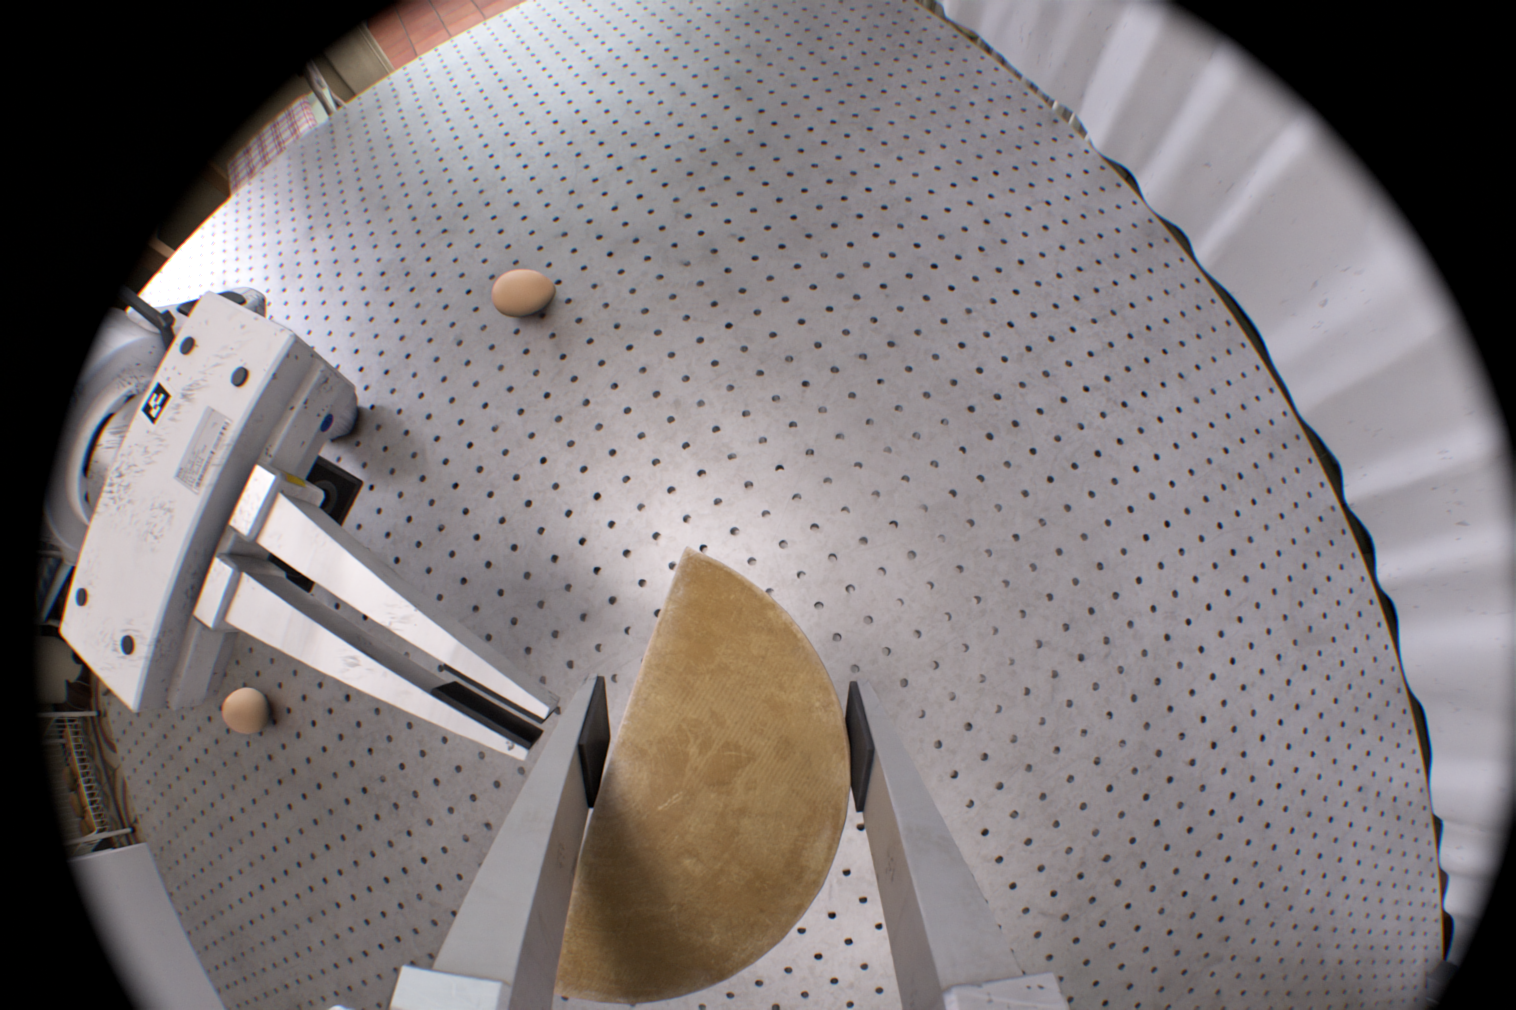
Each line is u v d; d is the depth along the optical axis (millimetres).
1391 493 394
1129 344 474
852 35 502
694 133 496
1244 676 457
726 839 177
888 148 490
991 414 473
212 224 523
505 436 484
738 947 174
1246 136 321
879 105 494
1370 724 449
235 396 133
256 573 156
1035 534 468
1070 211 482
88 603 121
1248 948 442
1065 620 464
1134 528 466
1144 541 465
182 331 125
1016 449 471
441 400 488
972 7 464
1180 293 475
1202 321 473
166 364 125
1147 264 477
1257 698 455
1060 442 471
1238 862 448
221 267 515
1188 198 435
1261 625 458
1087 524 467
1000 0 420
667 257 488
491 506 481
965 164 487
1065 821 456
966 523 482
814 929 457
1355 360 363
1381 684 451
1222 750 454
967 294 479
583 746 163
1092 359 474
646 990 168
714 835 177
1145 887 450
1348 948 436
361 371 498
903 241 483
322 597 482
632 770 176
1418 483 355
